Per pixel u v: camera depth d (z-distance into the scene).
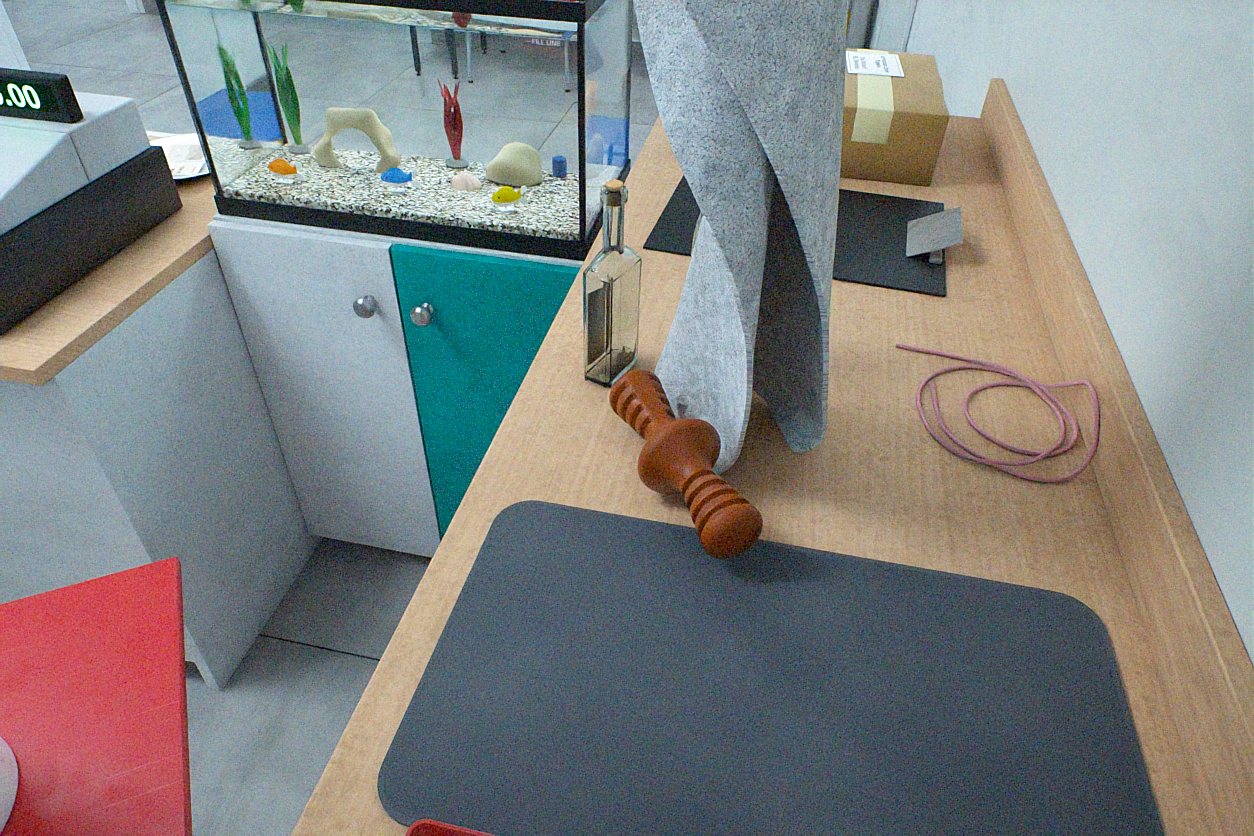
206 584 1.396
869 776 0.463
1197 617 0.488
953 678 0.512
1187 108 0.639
